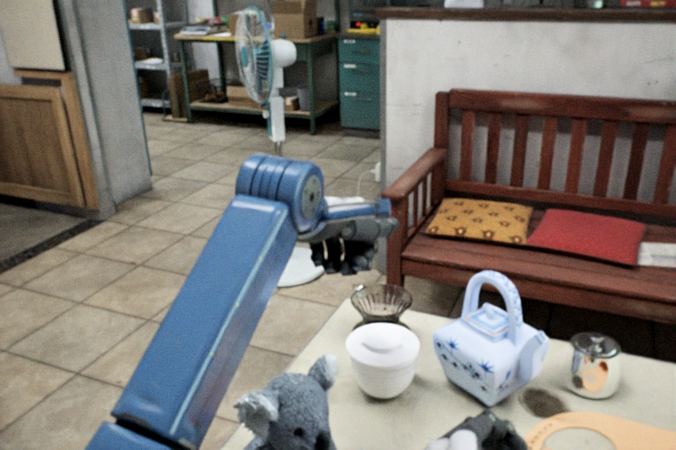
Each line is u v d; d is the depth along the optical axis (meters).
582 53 2.465
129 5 6.378
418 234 2.490
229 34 5.452
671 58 2.348
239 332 0.600
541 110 2.535
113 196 3.848
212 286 0.598
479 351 0.941
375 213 0.682
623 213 2.639
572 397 0.994
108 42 3.633
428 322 1.207
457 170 2.866
